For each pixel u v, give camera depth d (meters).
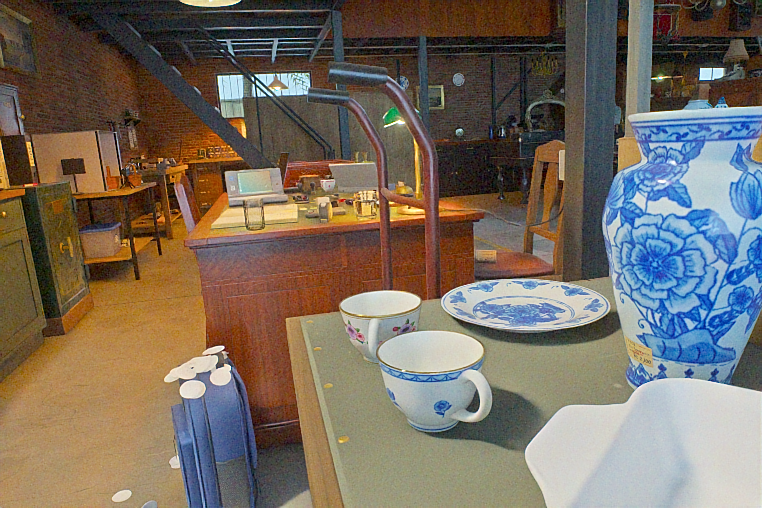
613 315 0.649
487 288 0.736
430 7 7.011
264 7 5.248
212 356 1.469
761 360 0.500
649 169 0.405
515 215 6.649
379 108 6.506
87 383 2.402
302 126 6.264
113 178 4.534
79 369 2.568
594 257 1.526
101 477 1.682
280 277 1.706
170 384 2.349
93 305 3.634
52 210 3.119
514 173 9.353
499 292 0.733
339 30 5.499
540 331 0.608
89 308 3.549
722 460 0.321
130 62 7.775
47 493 1.610
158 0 4.665
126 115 7.065
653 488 0.307
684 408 0.335
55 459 1.796
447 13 7.080
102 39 6.209
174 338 2.935
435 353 0.464
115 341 2.937
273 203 2.476
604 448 0.273
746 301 0.388
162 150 8.477
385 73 0.782
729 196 0.365
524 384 0.485
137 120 7.599
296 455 1.754
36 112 4.246
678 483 0.323
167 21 5.731
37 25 4.410
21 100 3.978
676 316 0.403
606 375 0.492
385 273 1.221
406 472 0.366
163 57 7.739
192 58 7.709
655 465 0.317
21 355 2.690
